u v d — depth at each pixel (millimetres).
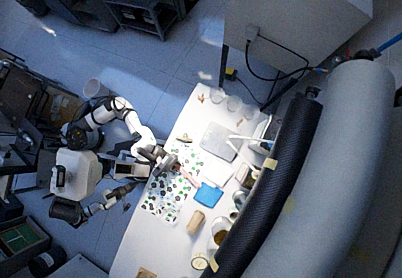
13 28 2153
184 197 892
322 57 654
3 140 851
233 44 930
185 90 1892
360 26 399
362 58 215
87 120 656
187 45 1962
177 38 1977
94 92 1836
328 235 142
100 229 1710
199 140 927
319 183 174
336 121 187
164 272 836
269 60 912
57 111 1707
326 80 773
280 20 592
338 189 154
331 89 222
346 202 144
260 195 359
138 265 840
